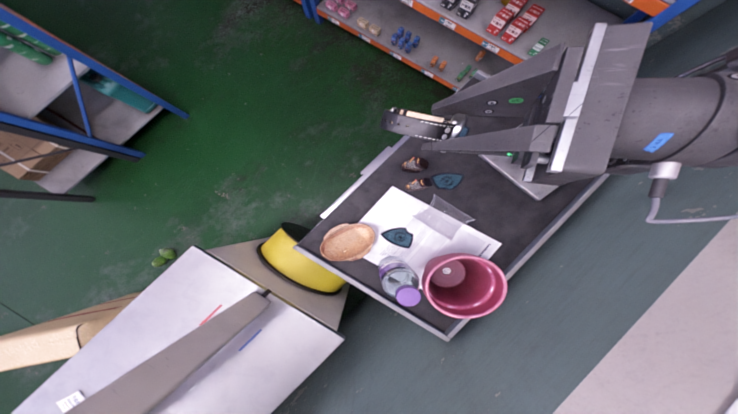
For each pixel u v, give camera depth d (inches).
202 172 60.50
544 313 16.70
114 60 62.67
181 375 15.29
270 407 28.18
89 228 59.39
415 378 21.54
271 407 28.18
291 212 59.80
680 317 11.06
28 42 38.00
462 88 23.25
